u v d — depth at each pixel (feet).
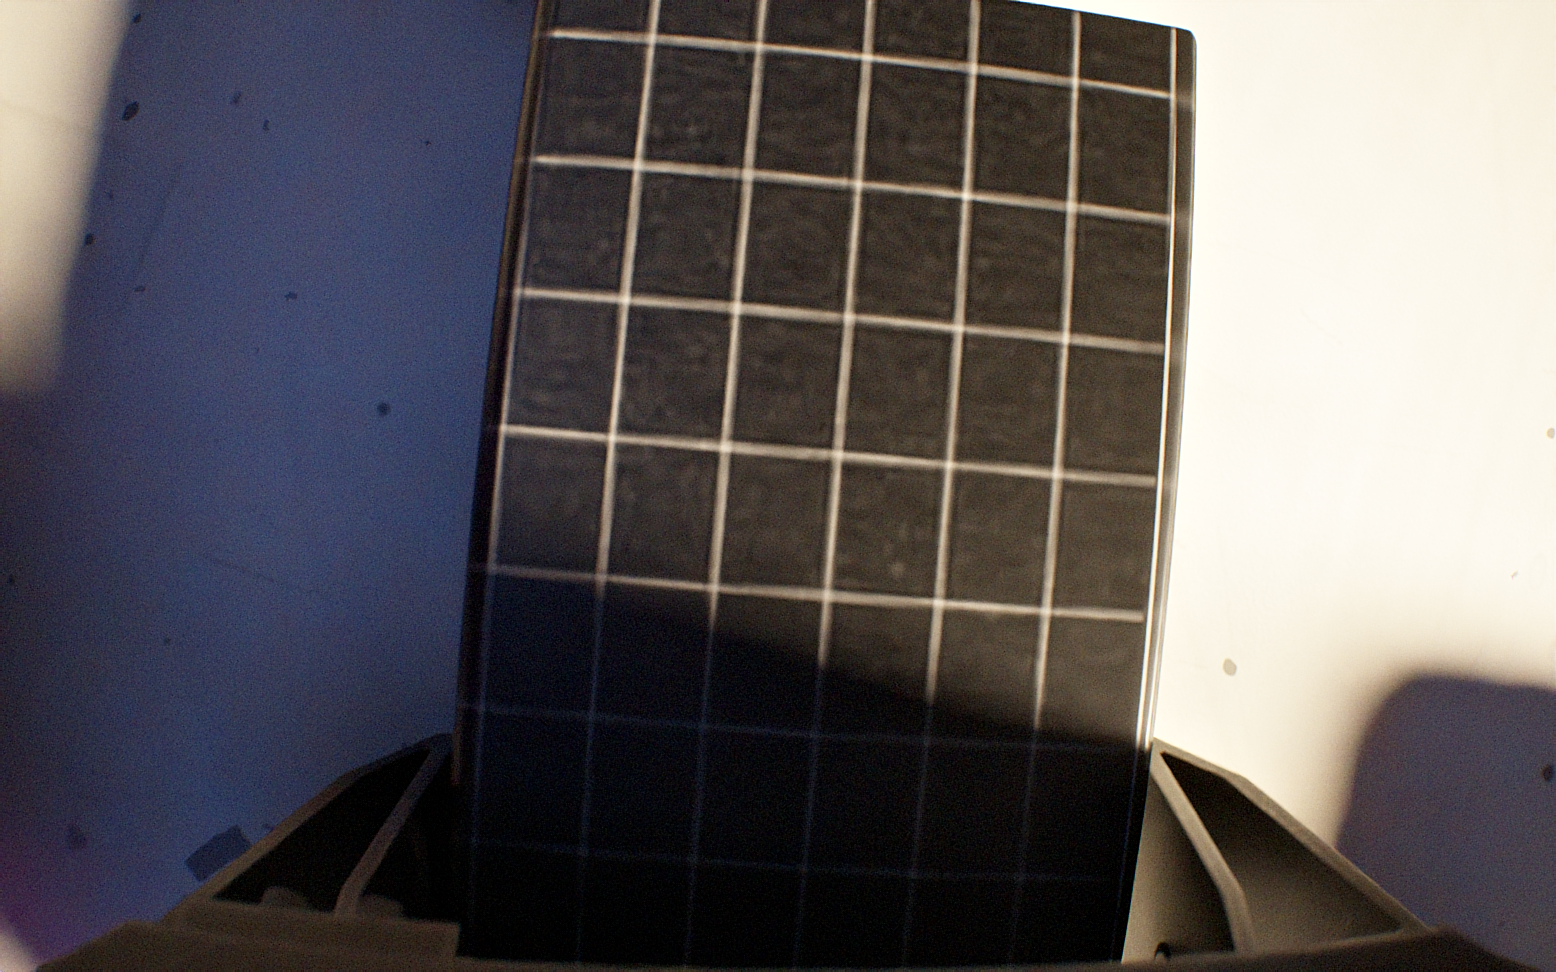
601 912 0.444
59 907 0.534
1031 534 0.455
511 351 0.450
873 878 0.448
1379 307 0.571
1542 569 0.571
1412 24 0.578
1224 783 0.451
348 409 0.549
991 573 0.454
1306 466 0.566
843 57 0.458
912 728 0.451
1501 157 0.577
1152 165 0.462
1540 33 0.582
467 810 0.444
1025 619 0.454
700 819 0.447
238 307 0.548
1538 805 0.567
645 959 0.444
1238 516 0.564
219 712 0.542
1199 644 0.561
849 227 0.456
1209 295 0.567
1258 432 0.566
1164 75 0.463
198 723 0.541
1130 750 0.454
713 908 0.446
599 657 0.447
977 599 0.453
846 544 0.452
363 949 0.287
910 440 0.454
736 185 0.455
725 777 0.447
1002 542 0.454
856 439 0.453
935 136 0.458
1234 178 0.570
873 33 0.459
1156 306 0.460
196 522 0.544
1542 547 0.571
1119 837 0.453
